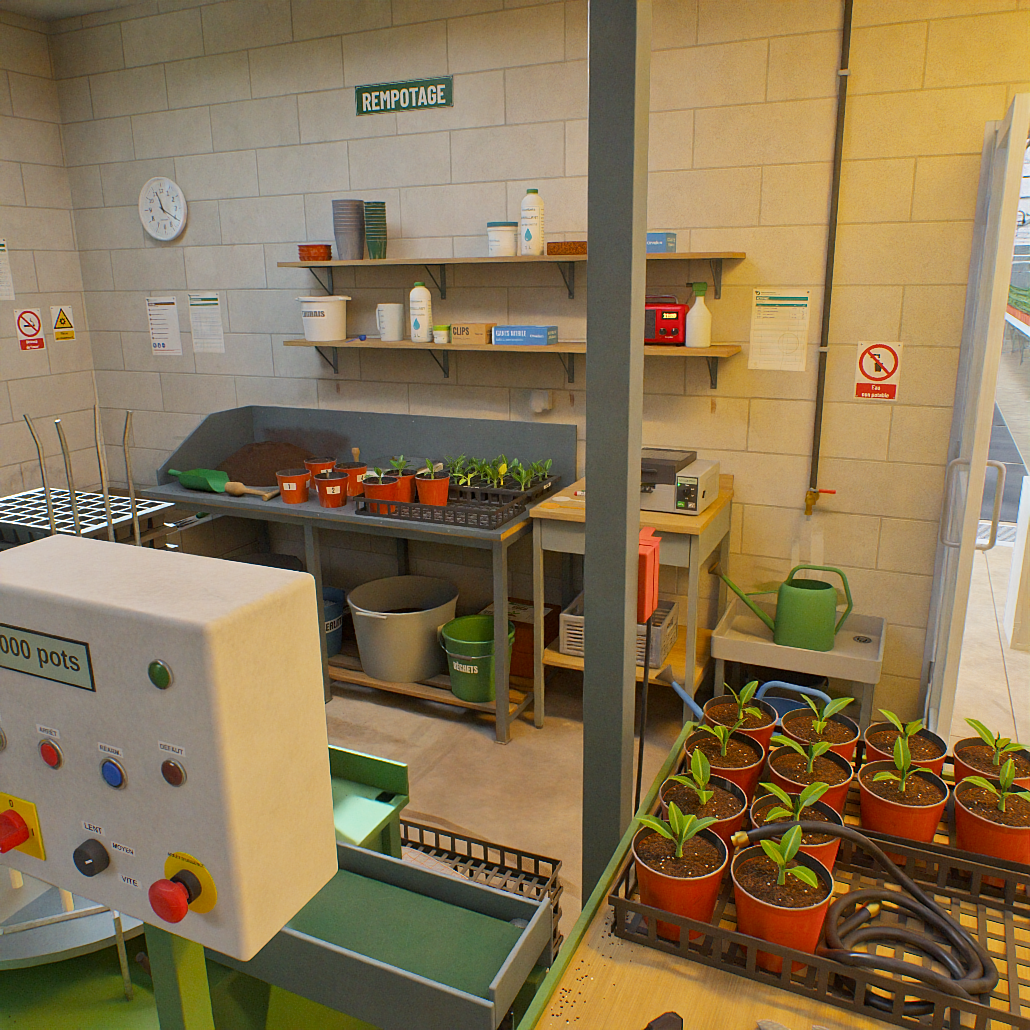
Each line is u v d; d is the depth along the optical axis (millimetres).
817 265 3164
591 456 1553
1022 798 1416
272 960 1291
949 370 3068
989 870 1314
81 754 786
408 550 4241
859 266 3107
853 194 3058
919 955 1235
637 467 1580
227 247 4250
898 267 3056
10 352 4380
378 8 3624
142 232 4452
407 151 3728
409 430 4030
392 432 4072
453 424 3925
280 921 798
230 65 3991
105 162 4442
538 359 3712
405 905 1357
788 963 1169
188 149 4205
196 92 4105
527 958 1229
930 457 3164
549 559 3928
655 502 3153
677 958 1242
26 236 4393
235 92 4015
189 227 4318
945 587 3188
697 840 1328
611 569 1591
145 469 4861
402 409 4058
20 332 4413
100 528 2199
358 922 1322
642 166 1436
